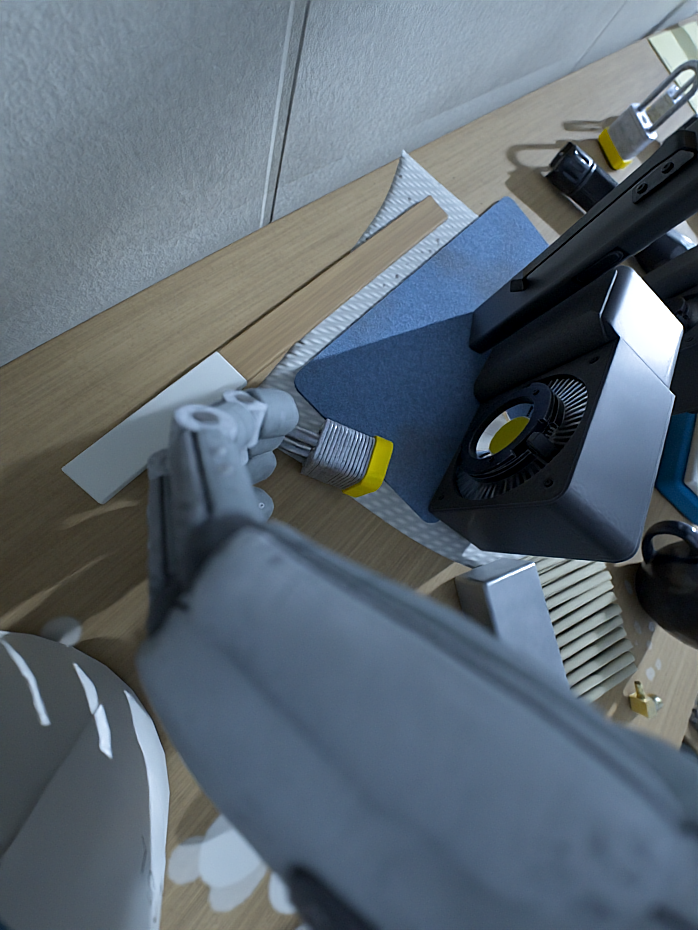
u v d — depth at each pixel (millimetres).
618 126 350
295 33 139
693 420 304
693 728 1281
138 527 158
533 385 177
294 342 197
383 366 217
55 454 152
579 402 156
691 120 394
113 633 148
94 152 122
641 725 248
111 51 103
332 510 193
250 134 164
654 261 335
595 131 374
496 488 170
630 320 160
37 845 65
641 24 462
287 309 198
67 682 115
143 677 56
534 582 198
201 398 172
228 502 57
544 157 328
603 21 359
